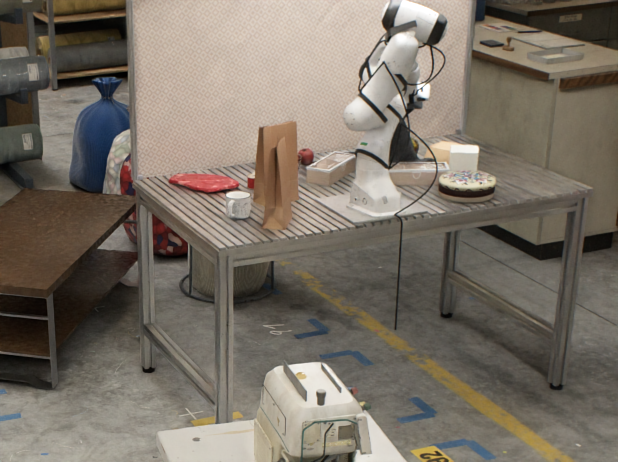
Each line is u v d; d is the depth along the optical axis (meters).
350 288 6.058
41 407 5.093
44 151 8.424
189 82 4.941
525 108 6.102
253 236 4.378
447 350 5.394
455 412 4.894
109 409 5.050
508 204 4.585
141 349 5.317
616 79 5.940
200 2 4.828
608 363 5.212
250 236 4.379
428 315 5.731
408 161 4.953
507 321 5.632
